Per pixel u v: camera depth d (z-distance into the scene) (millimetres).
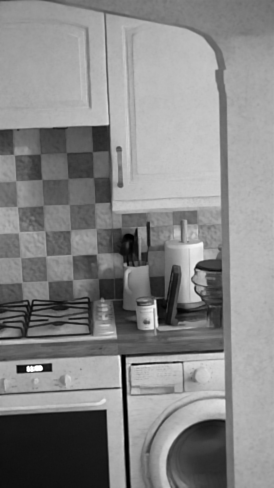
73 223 3874
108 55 3452
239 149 1788
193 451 3887
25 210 3855
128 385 3395
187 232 3904
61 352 3335
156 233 3899
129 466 3524
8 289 3911
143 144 3517
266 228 1818
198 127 3515
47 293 3922
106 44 3446
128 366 3382
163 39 3451
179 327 3500
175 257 3690
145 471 3443
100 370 3356
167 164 3535
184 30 3449
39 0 3406
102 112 3488
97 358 3348
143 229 3893
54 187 3843
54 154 3819
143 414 3424
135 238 3831
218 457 3906
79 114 3485
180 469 3907
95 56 3450
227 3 1738
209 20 1742
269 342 1860
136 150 3519
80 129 3806
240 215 1811
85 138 3814
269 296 1843
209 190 3560
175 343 3350
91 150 3824
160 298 3944
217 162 3543
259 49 1756
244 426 1889
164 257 3919
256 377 1872
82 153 3824
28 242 3879
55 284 3917
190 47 3461
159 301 3896
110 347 3341
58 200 3854
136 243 3649
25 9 3409
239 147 1787
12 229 3866
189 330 3466
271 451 1901
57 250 3891
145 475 3446
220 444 3888
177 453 3888
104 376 3361
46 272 3905
